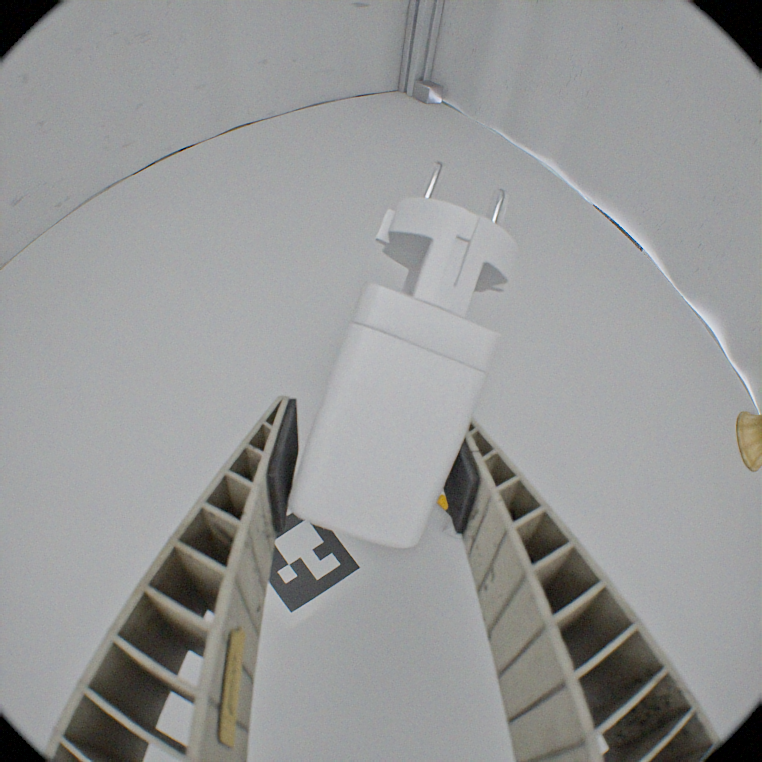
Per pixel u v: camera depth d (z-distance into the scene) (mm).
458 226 73
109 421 248
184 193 368
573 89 329
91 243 330
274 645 196
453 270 76
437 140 448
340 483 78
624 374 304
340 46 403
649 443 275
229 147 416
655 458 269
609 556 232
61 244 331
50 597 177
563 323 321
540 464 262
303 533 230
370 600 215
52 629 164
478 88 444
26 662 136
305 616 207
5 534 188
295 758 155
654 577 223
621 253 383
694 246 316
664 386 303
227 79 363
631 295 352
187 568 51
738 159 191
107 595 191
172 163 400
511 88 406
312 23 341
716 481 262
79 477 225
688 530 240
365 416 76
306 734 166
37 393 249
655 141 283
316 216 354
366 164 403
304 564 222
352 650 199
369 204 368
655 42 174
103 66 220
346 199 369
